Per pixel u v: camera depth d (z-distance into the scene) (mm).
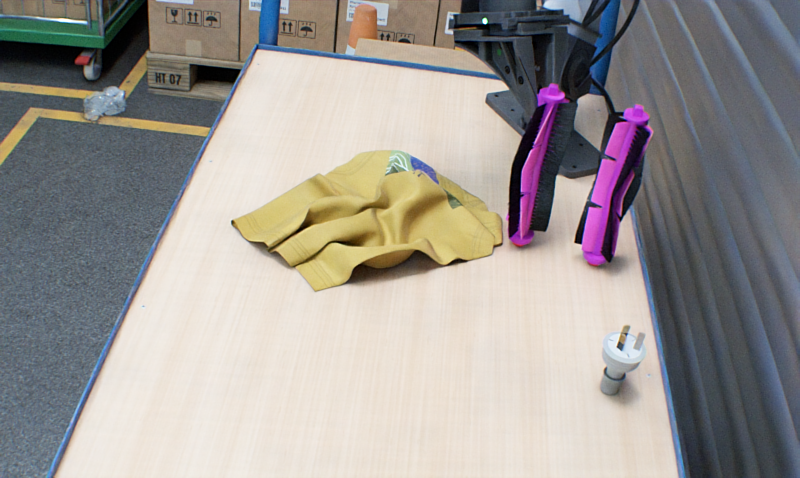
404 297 851
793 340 748
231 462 675
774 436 754
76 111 2645
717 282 970
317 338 794
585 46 1018
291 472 674
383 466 689
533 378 782
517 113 1141
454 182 998
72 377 1804
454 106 1159
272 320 807
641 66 1462
